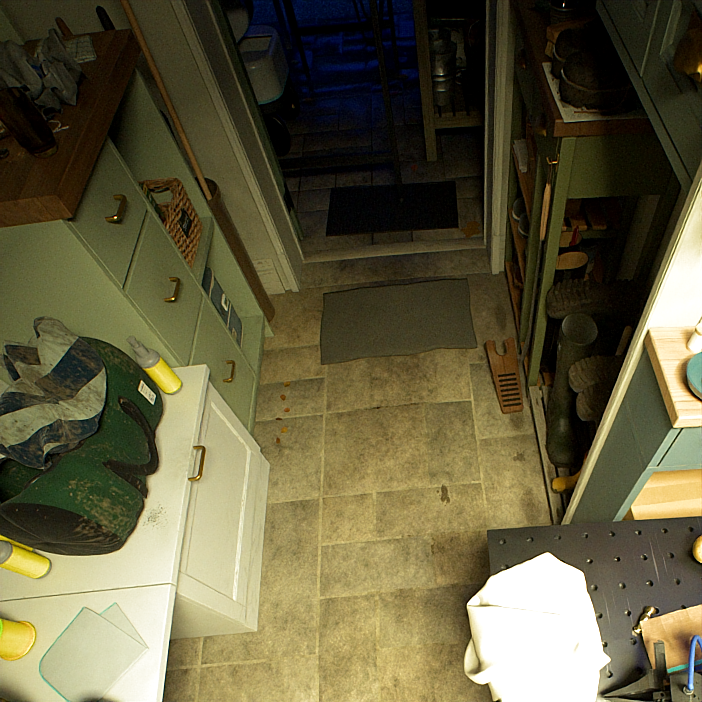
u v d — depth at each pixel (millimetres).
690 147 507
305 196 2161
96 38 964
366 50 2689
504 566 721
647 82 583
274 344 1818
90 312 974
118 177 951
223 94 1293
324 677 1362
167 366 1064
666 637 661
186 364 1183
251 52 1956
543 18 1039
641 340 644
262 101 2049
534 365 1543
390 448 1632
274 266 1810
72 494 799
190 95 1277
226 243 1455
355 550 1499
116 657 886
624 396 755
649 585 709
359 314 1856
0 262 846
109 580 950
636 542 720
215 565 1193
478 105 2080
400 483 1582
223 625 1307
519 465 1602
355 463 1613
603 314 1245
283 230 1759
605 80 842
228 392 1411
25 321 972
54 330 806
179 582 1017
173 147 1186
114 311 980
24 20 1089
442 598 1440
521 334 1680
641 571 704
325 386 1737
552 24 968
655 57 555
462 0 2162
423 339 1791
